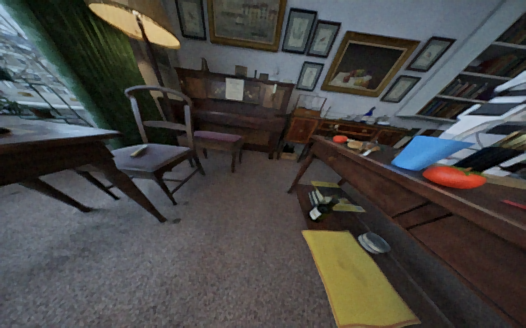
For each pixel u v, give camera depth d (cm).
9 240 47.1
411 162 24.1
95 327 32.0
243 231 63.4
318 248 47.0
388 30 114.0
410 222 20.3
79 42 68.6
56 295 36.1
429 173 19.6
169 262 47.1
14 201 62.6
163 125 76.7
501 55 112.0
